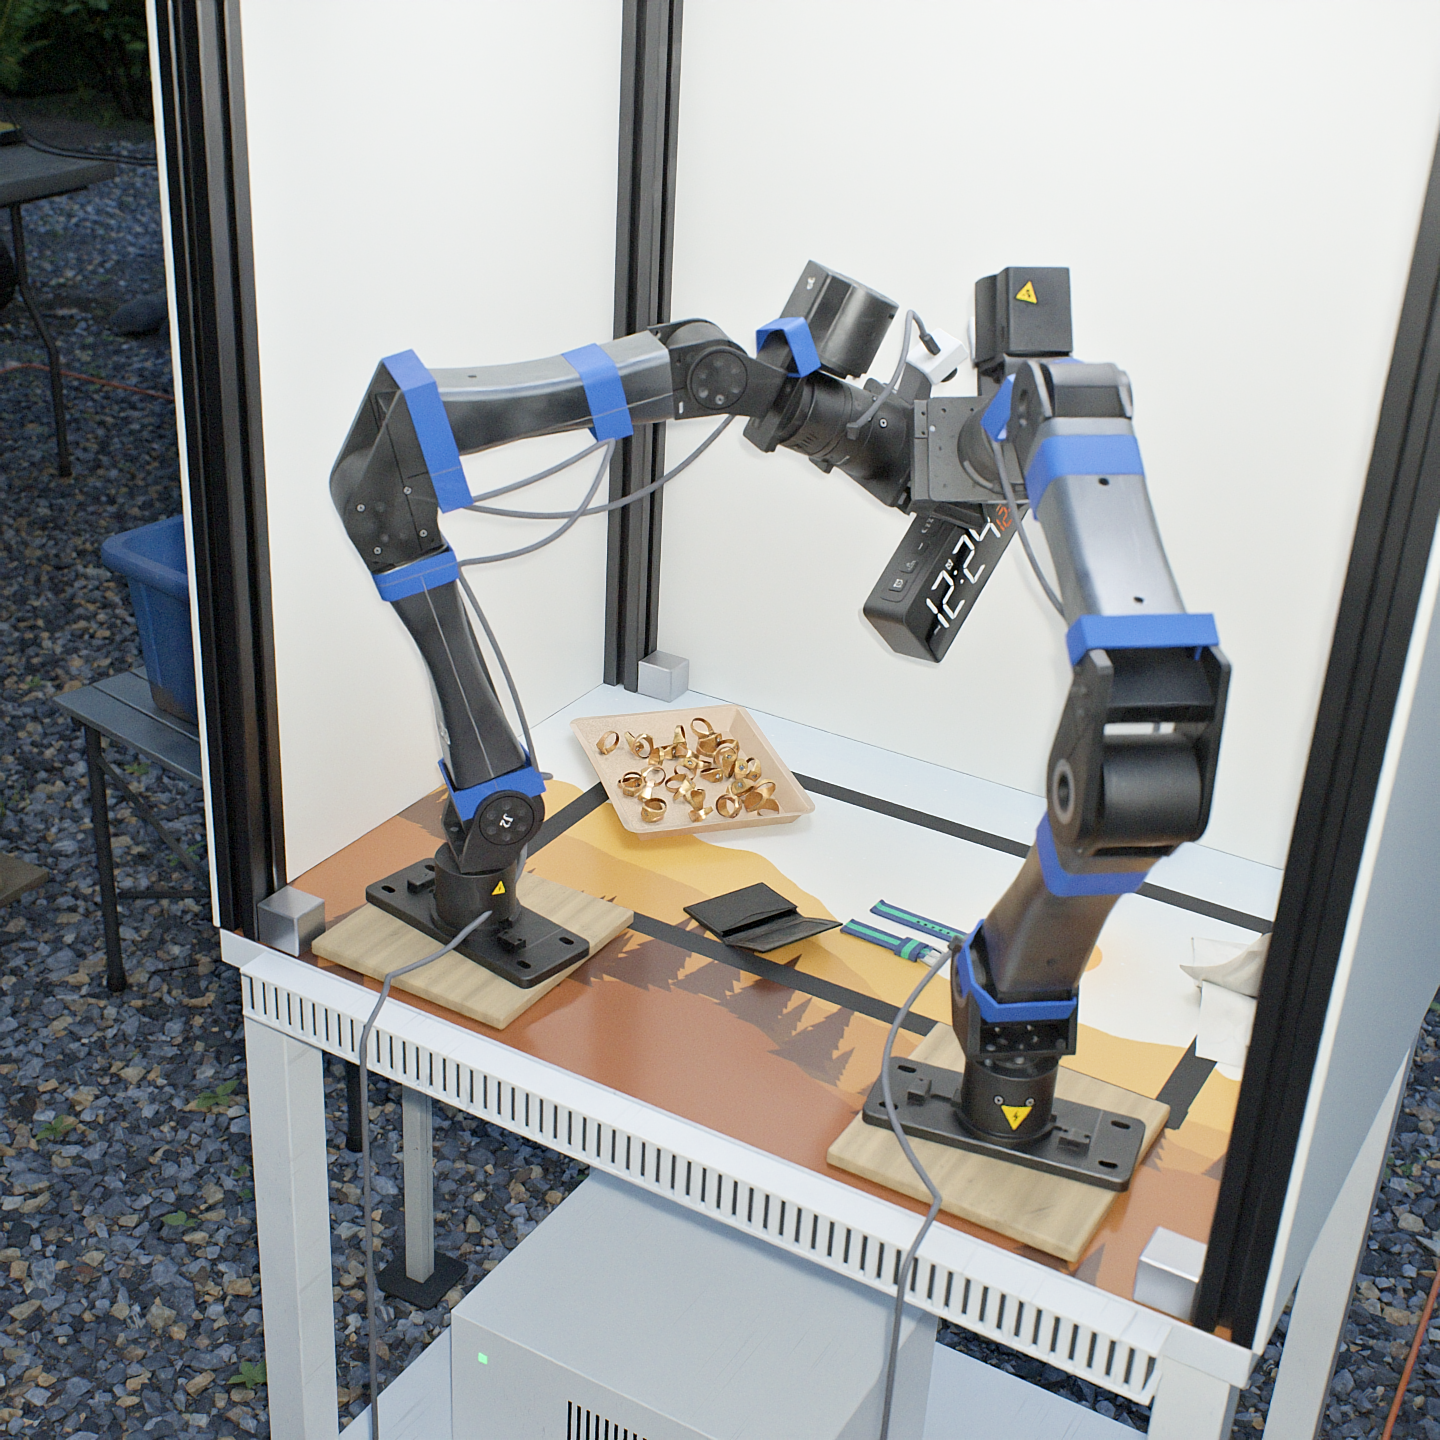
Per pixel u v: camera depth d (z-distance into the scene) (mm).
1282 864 1793
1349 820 1094
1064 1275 1313
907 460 1519
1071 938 1299
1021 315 1300
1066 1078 1481
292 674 1617
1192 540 1723
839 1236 1359
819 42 1728
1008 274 1300
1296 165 1566
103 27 8650
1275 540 1686
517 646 1900
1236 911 1728
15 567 4414
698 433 1937
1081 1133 1395
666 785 1865
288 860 1679
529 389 1405
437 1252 2537
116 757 3668
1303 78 1540
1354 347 1595
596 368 1418
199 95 1314
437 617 1456
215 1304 2445
